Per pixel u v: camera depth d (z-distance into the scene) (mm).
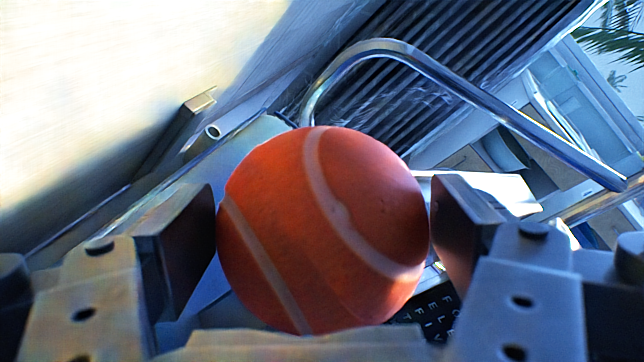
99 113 297
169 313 88
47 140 265
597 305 66
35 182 304
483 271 52
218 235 108
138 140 433
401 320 396
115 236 80
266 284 96
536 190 1975
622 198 477
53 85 220
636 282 63
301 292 94
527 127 474
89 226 441
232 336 53
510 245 68
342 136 107
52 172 315
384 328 53
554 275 50
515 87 1957
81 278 65
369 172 99
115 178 483
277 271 94
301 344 51
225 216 105
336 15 1905
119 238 79
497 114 477
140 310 51
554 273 51
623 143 2125
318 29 1804
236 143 422
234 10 352
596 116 2102
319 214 92
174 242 90
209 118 1388
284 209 93
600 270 68
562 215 519
